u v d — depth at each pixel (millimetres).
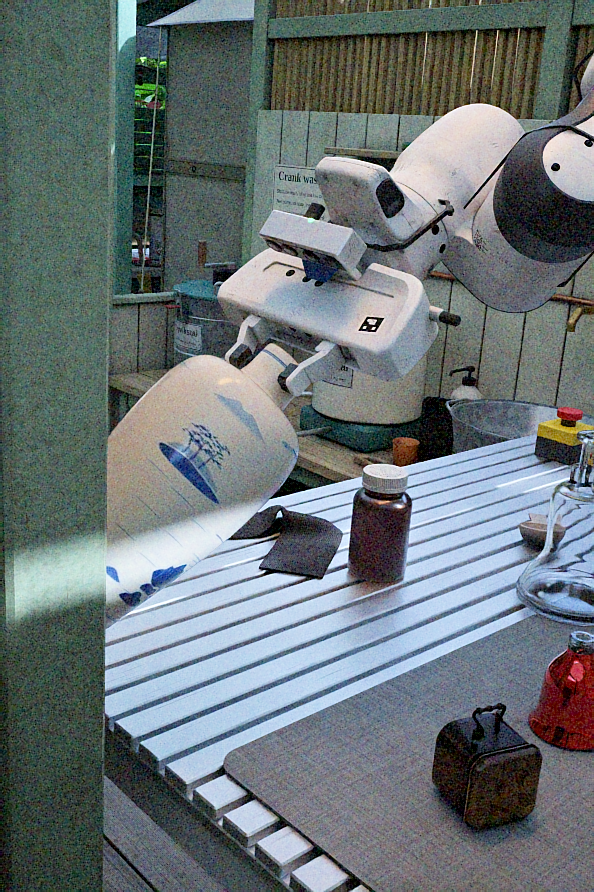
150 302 3200
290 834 691
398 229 780
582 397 2465
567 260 764
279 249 788
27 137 528
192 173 4127
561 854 685
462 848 684
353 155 2755
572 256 757
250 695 871
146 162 8288
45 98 529
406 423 2582
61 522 606
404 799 732
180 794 746
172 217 4282
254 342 819
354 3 2920
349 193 775
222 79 3895
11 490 578
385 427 2531
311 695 870
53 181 544
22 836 651
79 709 654
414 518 1296
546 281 802
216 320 2900
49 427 583
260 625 984
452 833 699
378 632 987
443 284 2750
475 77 2633
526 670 927
